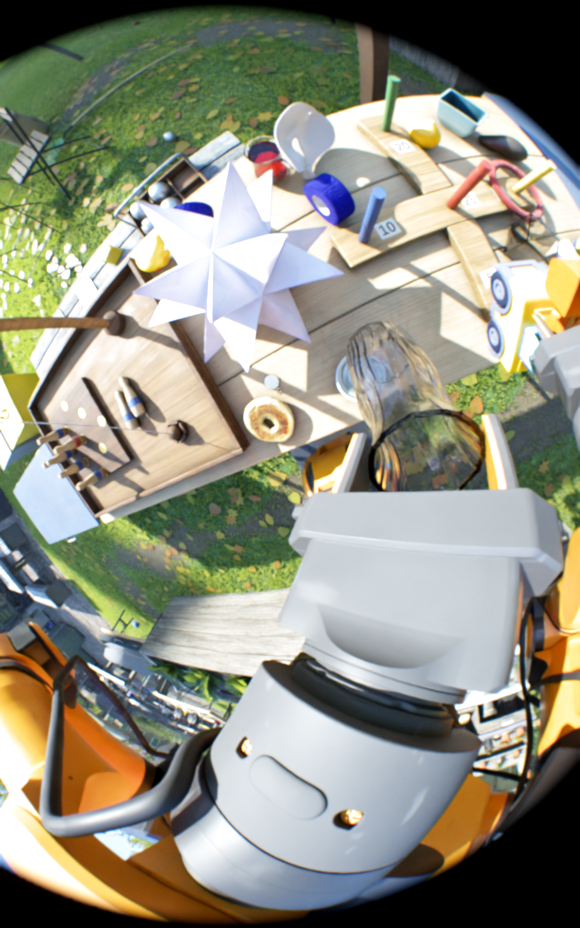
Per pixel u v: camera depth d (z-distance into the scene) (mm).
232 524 1660
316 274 239
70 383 638
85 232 1101
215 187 321
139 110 576
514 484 58
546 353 97
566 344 77
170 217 201
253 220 208
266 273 227
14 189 1020
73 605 4632
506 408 778
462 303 274
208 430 542
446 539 60
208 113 564
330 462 592
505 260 195
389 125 129
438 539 62
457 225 201
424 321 318
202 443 563
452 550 57
